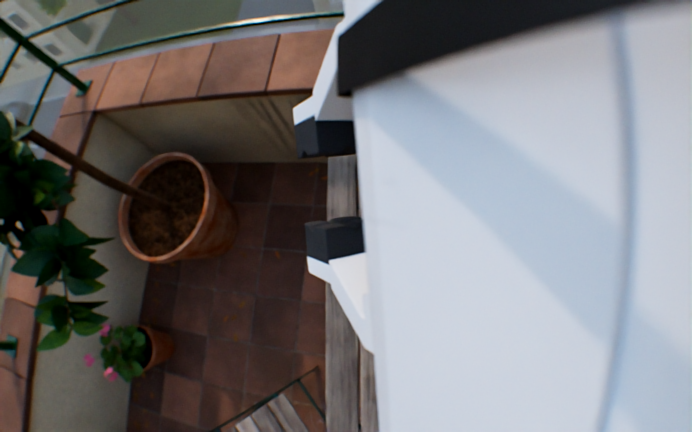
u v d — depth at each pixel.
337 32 0.065
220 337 1.336
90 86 1.158
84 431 1.061
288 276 1.361
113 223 1.279
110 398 1.219
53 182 0.533
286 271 1.369
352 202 0.626
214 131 1.278
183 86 1.038
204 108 1.114
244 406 1.238
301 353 1.265
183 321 1.384
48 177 0.528
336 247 0.087
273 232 1.427
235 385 1.269
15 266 0.453
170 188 1.206
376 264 0.051
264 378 1.259
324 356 1.248
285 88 0.953
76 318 0.507
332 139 0.085
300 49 0.989
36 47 0.913
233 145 1.390
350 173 0.643
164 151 1.502
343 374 0.543
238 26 0.852
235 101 1.063
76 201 1.092
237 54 1.033
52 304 0.473
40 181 0.514
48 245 0.466
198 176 1.192
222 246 1.364
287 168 1.503
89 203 1.153
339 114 0.083
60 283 1.025
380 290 0.050
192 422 1.250
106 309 1.238
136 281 1.417
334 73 0.069
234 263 1.419
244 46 1.038
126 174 1.338
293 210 1.440
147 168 1.222
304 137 0.089
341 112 0.082
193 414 1.259
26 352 0.870
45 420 0.901
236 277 1.399
